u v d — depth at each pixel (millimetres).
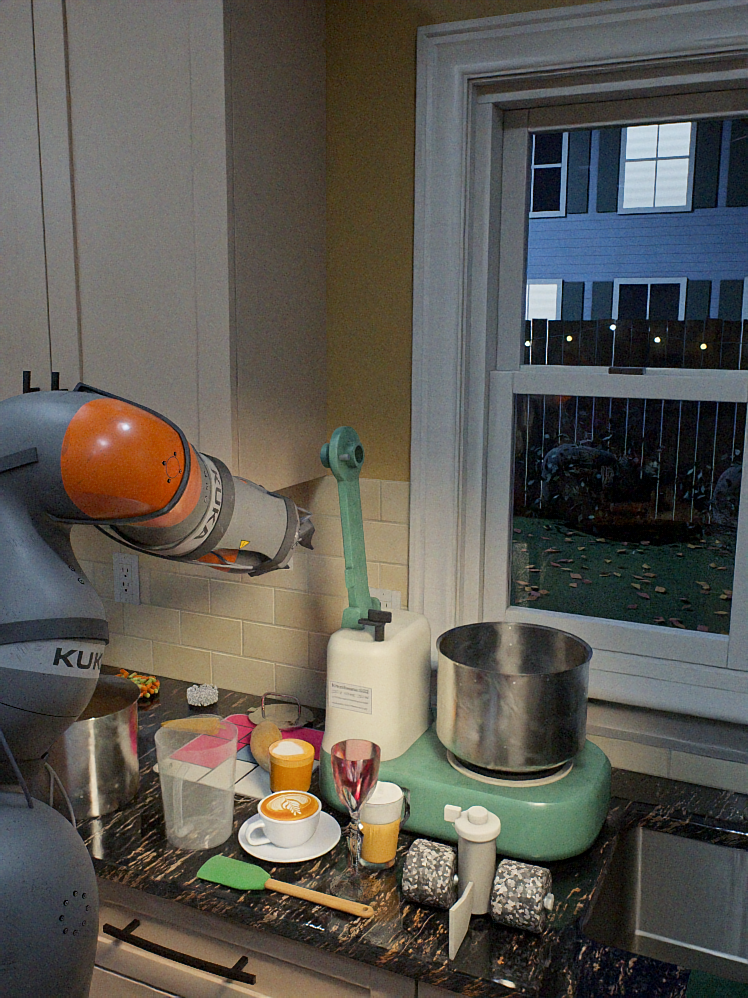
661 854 1530
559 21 1508
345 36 1683
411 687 1537
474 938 1211
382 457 1783
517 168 1675
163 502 941
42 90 1580
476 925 1237
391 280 1719
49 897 828
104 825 1475
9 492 917
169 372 1570
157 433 924
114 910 1430
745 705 1542
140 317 1578
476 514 1747
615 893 1505
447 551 1740
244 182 1500
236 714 1888
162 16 1469
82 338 1638
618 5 1462
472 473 1738
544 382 1677
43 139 1596
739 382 1539
